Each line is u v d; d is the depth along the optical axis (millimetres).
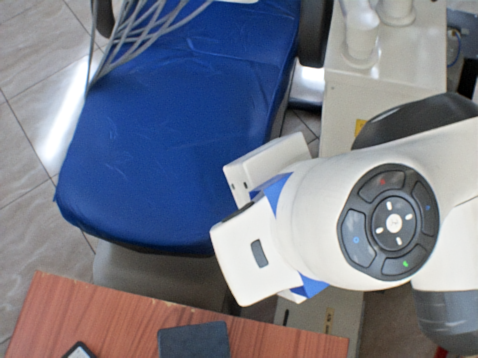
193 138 1722
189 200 1630
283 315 1862
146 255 1801
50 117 2498
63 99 2548
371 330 2009
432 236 469
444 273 526
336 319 1852
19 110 2522
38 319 1181
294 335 1165
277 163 656
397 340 1987
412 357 1955
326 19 2261
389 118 527
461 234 516
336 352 1145
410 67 1444
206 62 1874
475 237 515
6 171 2358
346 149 1592
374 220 464
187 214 1613
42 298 1205
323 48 2212
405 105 579
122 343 1157
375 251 464
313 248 502
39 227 2224
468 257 517
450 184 490
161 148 1708
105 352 1147
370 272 468
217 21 2023
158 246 1602
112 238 1623
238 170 673
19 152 2406
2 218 2245
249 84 1821
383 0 1516
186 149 1705
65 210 1637
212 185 1650
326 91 1493
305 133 2438
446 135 511
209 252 1611
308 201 508
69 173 1681
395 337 1993
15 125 2480
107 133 1737
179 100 1788
